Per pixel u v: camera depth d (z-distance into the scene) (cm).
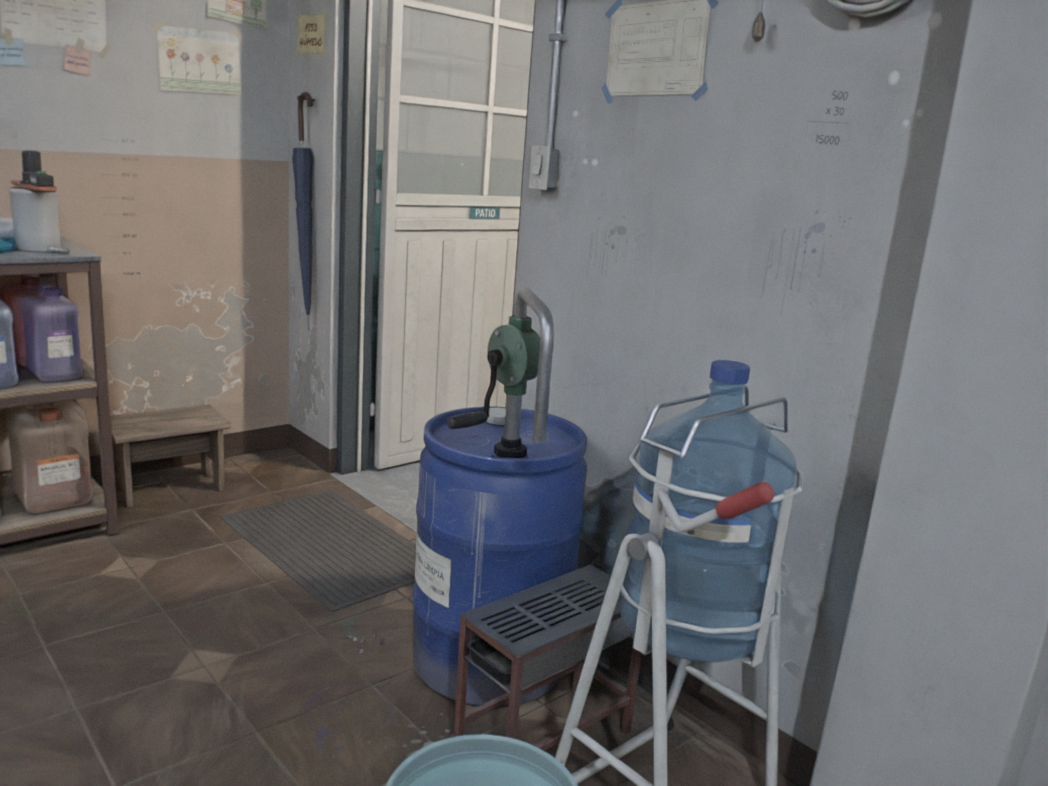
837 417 154.8
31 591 219.7
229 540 257.0
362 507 288.1
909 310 141.9
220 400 314.1
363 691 191.2
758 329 165.3
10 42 239.4
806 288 156.1
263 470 312.8
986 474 123.4
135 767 161.8
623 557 136.8
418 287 311.3
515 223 334.2
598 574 183.0
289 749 170.7
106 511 250.9
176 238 287.6
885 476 135.6
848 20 142.9
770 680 159.0
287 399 333.0
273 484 301.0
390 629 216.9
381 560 251.4
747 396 150.7
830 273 152.1
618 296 192.4
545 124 203.0
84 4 249.8
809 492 161.3
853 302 149.4
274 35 291.4
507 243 335.2
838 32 144.6
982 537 124.9
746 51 158.9
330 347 301.3
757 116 159.0
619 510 201.0
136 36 262.1
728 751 180.4
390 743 175.0
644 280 185.9
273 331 321.3
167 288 290.0
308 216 294.2
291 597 228.0
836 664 161.5
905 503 133.6
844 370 152.5
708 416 129.4
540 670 159.0
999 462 121.7
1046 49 109.8
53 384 233.5
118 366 285.5
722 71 163.5
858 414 151.5
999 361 119.9
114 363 284.4
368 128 282.8
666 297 181.8
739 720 181.5
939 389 127.1
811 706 167.0
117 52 259.7
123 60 261.5
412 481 313.7
